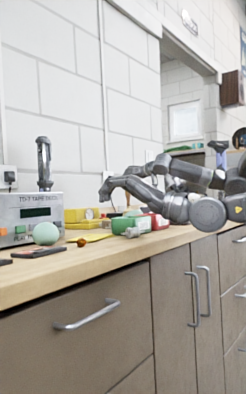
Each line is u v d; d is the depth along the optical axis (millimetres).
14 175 1188
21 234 816
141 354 779
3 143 1189
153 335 831
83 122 1561
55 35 1432
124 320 727
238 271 1444
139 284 782
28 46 1309
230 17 3590
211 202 621
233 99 3130
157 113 2171
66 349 581
